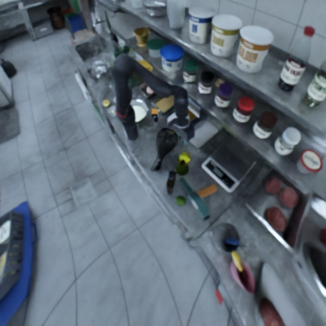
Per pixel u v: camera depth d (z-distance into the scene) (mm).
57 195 1559
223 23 735
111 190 1629
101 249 1173
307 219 673
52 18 4502
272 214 699
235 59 770
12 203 1441
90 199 1632
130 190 1626
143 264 1087
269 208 735
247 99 823
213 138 1123
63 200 1520
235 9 876
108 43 2311
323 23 552
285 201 734
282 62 722
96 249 1172
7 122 2243
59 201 1507
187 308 937
